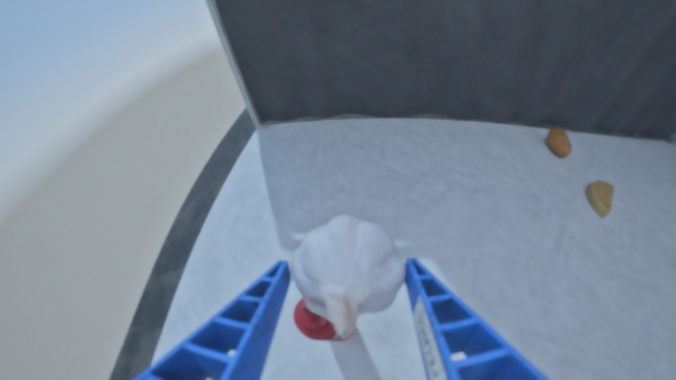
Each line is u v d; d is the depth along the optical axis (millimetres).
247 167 629
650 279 186
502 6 340
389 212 453
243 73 633
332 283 73
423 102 636
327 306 69
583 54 342
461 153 528
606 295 208
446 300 60
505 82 484
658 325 141
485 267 329
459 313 55
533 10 312
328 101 681
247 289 71
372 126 658
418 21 441
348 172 547
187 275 413
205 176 1861
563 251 292
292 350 296
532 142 509
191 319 340
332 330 180
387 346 281
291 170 586
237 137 2196
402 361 259
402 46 494
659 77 274
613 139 442
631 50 264
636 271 206
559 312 227
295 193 530
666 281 170
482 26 392
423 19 435
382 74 569
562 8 281
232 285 391
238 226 490
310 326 178
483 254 347
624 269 218
